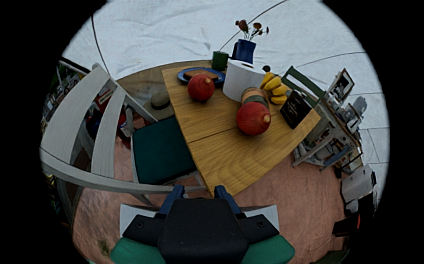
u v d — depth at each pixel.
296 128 0.280
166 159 0.382
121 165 0.734
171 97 0.267
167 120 0.501
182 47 0.606
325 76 0.646
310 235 0.501
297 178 0.928
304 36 0.307
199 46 0.667
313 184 0.893
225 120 0.240
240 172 0.172
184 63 0.943
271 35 0.465
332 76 0.543
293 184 0.881
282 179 0.906
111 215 0.446
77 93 0.073
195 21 0.327
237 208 0.068
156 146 0.408
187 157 0.403
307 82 0.560
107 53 0.236
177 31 0.379
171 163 0.377
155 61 0.675
